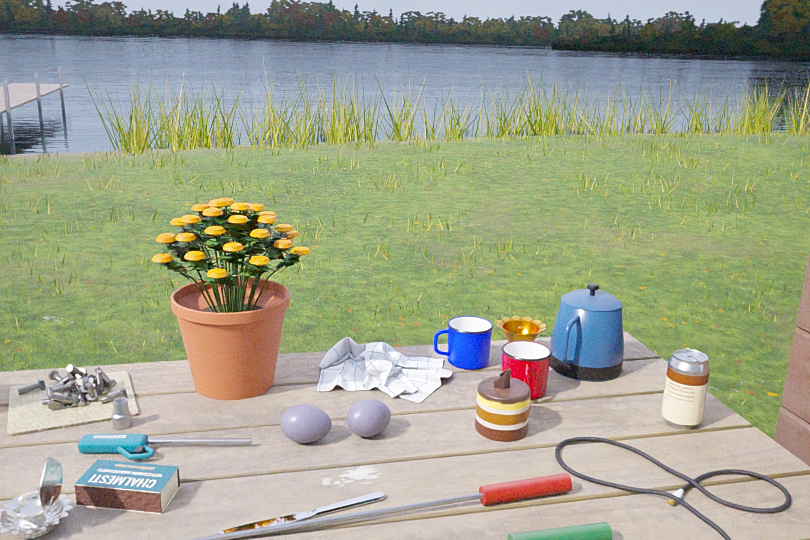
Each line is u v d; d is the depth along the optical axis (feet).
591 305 4.734
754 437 4.182
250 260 4.083
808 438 4.329
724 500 3.552
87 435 3.857
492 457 3.906
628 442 4.091
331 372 4.771
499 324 5.102
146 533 3.243
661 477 3.773
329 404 4.409
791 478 3.798
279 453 3.885
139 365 4.841
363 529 3.311
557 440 4.090
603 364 4.766
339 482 3.647
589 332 4.730
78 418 4.136
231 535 3.195
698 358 4.201
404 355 5.110
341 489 3.595
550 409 4.428
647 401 4.562
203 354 4.309
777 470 3.865
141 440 3.833
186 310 4.209
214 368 4.330
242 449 3.911
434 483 3.665
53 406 4.200
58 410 4.214
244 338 4.266
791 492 3.679
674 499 3.502
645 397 4.612
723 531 3.297
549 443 4.058
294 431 3.884
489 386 4.115
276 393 4.523
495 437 4.055
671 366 4.199
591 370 4.770
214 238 4.102
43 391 4.426
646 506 3.534
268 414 4.274
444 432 4.137
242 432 4.076
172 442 3.883
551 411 4.405
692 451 4.020
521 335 4.967
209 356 4.299
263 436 4.042
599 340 4.732
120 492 3.363
